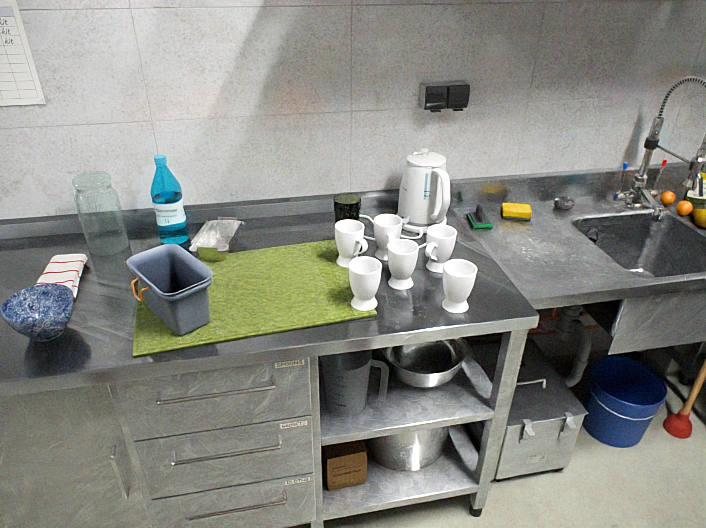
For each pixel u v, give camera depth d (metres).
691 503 1.924
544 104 1.850
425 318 1.362
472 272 1.367
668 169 2.063
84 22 1.453
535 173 1.979
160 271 1.368
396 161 1.849
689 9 1.776
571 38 1.747
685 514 1.888
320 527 1.720
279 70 1.617
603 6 1.714
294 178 1.807
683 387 2.407
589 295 1.528
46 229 1.691
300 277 1.504
